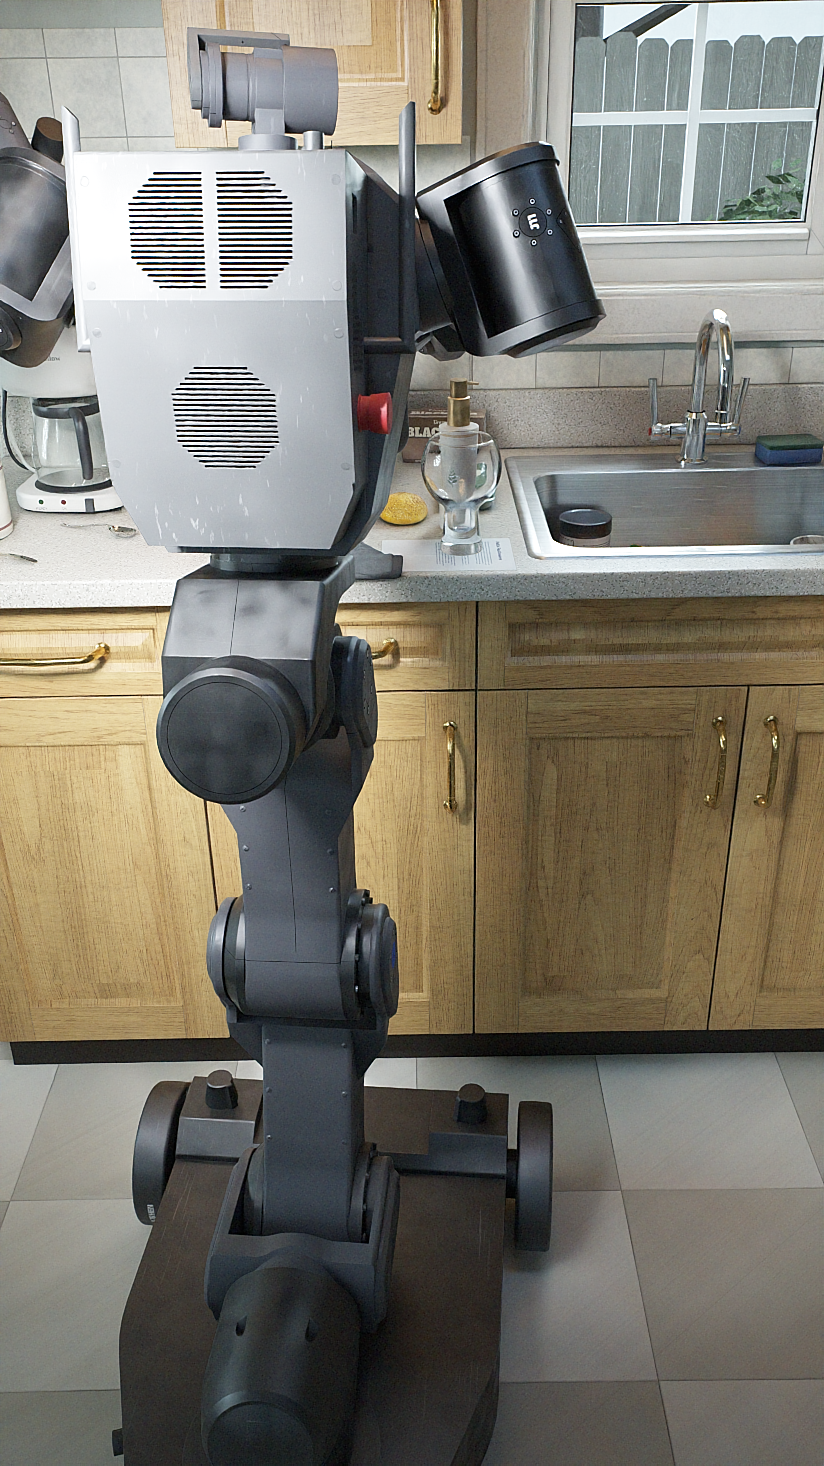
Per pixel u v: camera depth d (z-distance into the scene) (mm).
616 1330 1655
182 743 979
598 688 1726
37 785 1791
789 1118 1985
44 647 1689
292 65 1028
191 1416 1378
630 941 1930
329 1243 1375
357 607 1664
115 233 899
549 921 1912
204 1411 1230
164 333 921
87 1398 1582
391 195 982
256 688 961
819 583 1618
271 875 1266
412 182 954
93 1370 1616
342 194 877
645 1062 2101
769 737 1761
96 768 1779
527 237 1005
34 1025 1998
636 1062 2101
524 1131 1701
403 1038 2097
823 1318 1667
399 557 1651
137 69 1891
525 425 2134
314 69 1031
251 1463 1203
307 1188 1428
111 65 1888
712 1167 1898
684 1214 1820
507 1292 1708
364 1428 1341
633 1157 1917
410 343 985
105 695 1730
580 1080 2066
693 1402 1565
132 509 995
